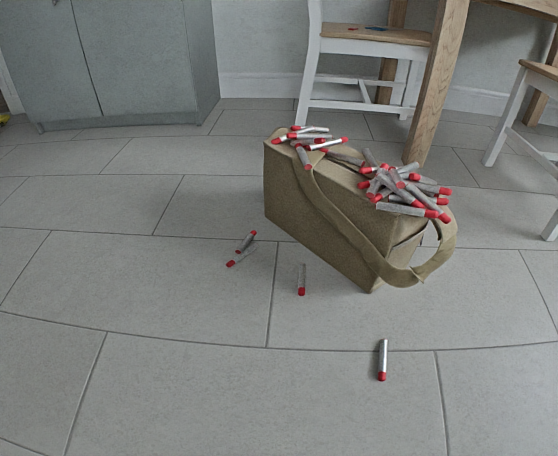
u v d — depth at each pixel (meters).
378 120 1.326
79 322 0.591
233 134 1.209
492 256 0.724
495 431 0.411
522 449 0.374
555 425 0.394
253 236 0.770
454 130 1.282
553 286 0.642
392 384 0.501
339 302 0.639
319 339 0.576
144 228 0.808
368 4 1.129
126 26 0.921
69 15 0.866
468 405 0.456
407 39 0.776
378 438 0.428
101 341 0.561
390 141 1.172
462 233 0.788
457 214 0.846
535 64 0.708
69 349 0.542
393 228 0.499
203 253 0.743
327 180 0.562
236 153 1.093
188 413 0.464
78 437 0.411
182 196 0.909
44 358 0.521
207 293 0.657
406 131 1.248
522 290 0.640
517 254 0.726
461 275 0.682
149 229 0.805
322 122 1.295
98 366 0.520
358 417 0.458
